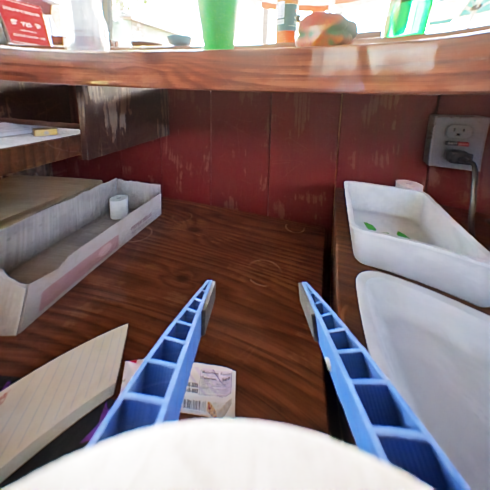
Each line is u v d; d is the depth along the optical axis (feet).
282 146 2.716
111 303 1.813
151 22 17.067
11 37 2.716
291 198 2.770
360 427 0.301
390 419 0.320
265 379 1.429
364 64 1.151
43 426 1.374
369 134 2.433
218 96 2.875
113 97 2.286
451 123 2.119
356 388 0.315
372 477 0.167
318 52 1.204
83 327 1.702
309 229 2.618
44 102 3.238
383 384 0.323
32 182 2.939
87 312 1.779
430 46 1.074
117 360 1.481
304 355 1.525
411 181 2.248
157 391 0.328
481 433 1.023
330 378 2.925
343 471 0.166
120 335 1.577
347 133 2.492
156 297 1.829
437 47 1.069
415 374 1.078
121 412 0.305
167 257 2.195
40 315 1.824
